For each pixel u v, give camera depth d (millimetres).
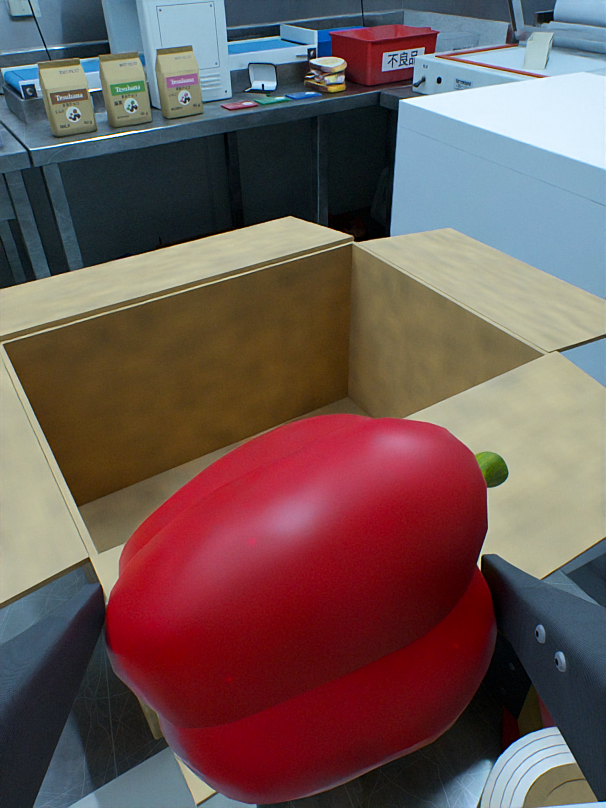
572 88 1009
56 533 294
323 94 1773
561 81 1052
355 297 571
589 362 794
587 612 109
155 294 473
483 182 864
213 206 2477
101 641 438
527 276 510
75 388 474
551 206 773
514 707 381
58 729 109
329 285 556
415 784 362
